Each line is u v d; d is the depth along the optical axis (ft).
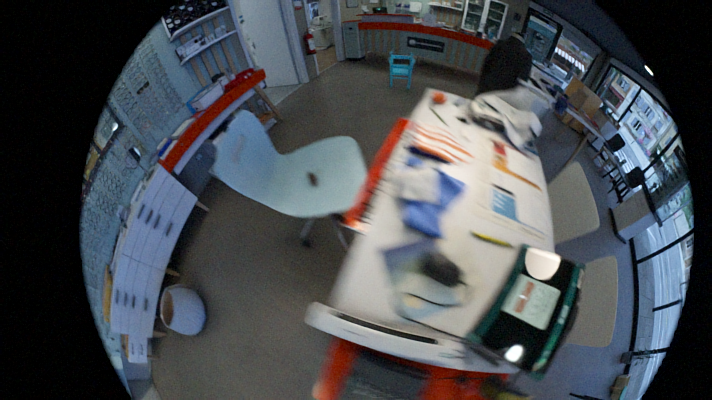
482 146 1.911
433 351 0.987
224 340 2.824
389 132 5.513
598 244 3.939
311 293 3.514
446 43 6.569
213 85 2.645
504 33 7.124
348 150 2.831
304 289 3.541
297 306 3.382
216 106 3.039
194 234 3.956
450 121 2.096
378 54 9.965
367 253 1.377
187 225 4.083
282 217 4.227
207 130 3.212
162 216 2.460
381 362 1.244
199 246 3.801
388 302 1.232
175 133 2.486
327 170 2.684
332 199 2.425
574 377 2.169
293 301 3.420
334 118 5.906
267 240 3.967
